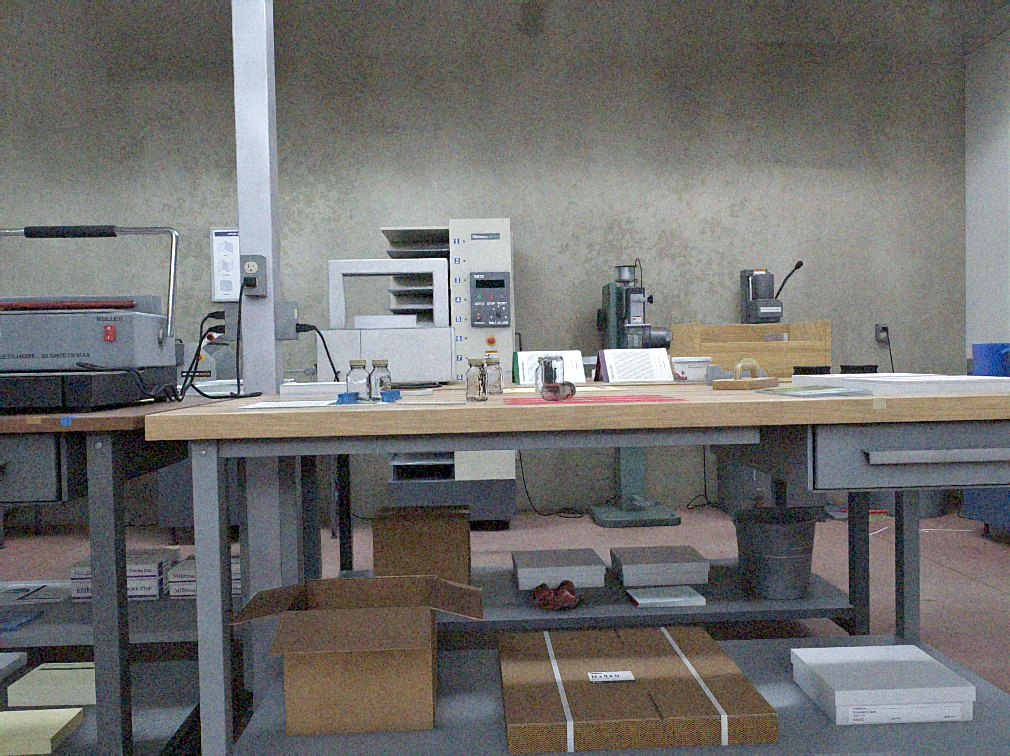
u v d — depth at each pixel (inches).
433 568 98.22
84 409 57.05
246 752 61.58
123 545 56.12
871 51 195.84
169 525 164.56
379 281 191.97
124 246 188.94
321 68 189.82
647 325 173.18
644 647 75.55
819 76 195.43
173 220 189.29
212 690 55.40
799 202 196.14
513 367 100.17
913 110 196.77
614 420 54.15
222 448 55.40
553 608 95.10
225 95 188.98
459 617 92.52
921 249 197.91
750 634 106.54
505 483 171.49
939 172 197.54
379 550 98.10
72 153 187.75
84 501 190.29
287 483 79.25
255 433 53.06
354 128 190.60
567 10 192.11
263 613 64.87
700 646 75.51
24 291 188.18
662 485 196.67
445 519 98.05
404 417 53.48
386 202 191.48
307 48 189.53
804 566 96.76
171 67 188.21
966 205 197.74
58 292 188.55
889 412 55.02
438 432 53.62
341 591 73.06
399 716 64.49
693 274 195.45
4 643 88.84
